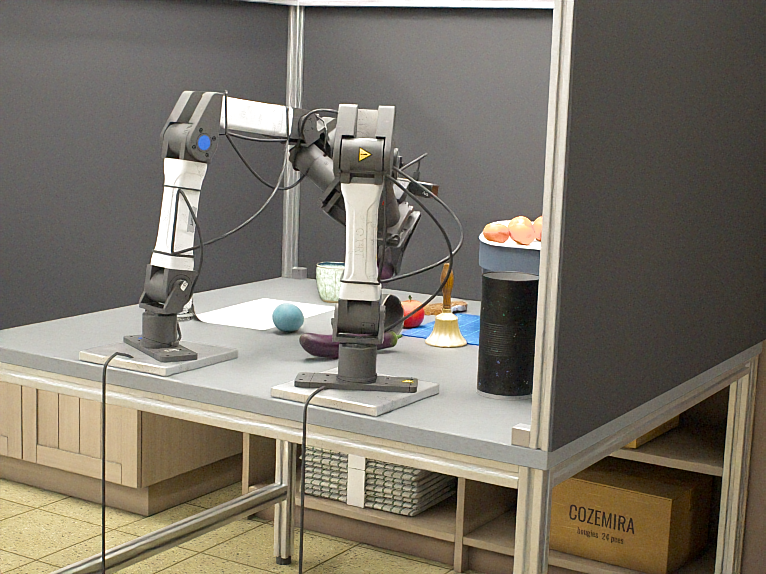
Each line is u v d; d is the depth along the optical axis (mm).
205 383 2297
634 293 2169
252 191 3331
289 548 3571
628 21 2018
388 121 2173
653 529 3290
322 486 3813
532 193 3117
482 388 2282
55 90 2729
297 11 3357
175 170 2425
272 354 2547
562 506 3424
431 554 3635
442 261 2254
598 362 2070
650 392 2288
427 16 3205
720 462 3192
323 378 2250
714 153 2436
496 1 3082
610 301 2083
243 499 3402
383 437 2102
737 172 2568
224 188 3235
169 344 2446
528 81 3090
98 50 2820
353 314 2224
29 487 4120
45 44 2691
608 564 3369
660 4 2124
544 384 1956
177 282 2428
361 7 3295
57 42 2718
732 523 2909
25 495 4044
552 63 1885
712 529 3557
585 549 3401
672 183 2263
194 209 2450
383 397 2177
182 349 2434
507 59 3111
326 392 2197
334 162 2147
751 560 3125
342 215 2632
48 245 2762
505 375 2255
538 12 3057
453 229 3235
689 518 3363
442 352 2622
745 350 2773
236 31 3205
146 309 2468
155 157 3011
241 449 4219
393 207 2496
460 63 3174
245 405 2235
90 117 2823
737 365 2736
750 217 2675
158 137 3012
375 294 2213
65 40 2737
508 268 2716
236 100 2486
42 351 2497
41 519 3840
